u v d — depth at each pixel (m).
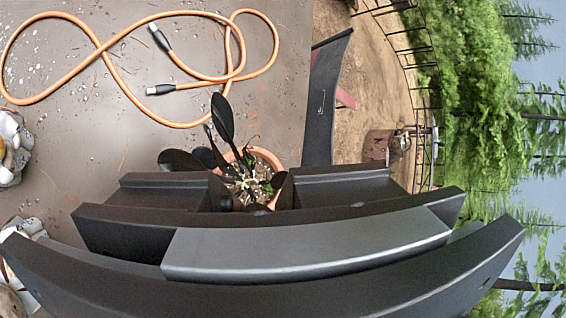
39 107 0.134
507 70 3.806
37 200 0.132
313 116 0.660
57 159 0.152
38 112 0.134
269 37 0.340
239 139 0.308
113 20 0.180
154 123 0.228
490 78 4.571
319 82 0.679
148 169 0.225
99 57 0.177
